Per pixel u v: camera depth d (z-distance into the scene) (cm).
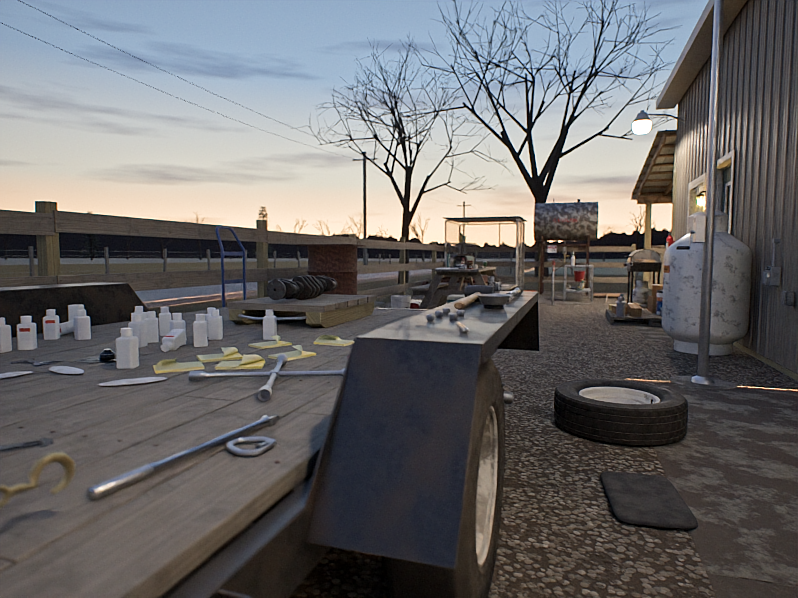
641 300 911.3
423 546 85.8
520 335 273.5
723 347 518.0
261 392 145.5
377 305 789.9
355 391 103.0
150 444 110.3
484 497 157.9
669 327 536.1
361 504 91.7
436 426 95.4
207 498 86.0
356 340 108.9
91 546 71.7
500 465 162.6
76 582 63.8
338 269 600.2
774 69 480.4
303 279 319.6
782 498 210.9
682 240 531.9
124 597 61.4
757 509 201.7
